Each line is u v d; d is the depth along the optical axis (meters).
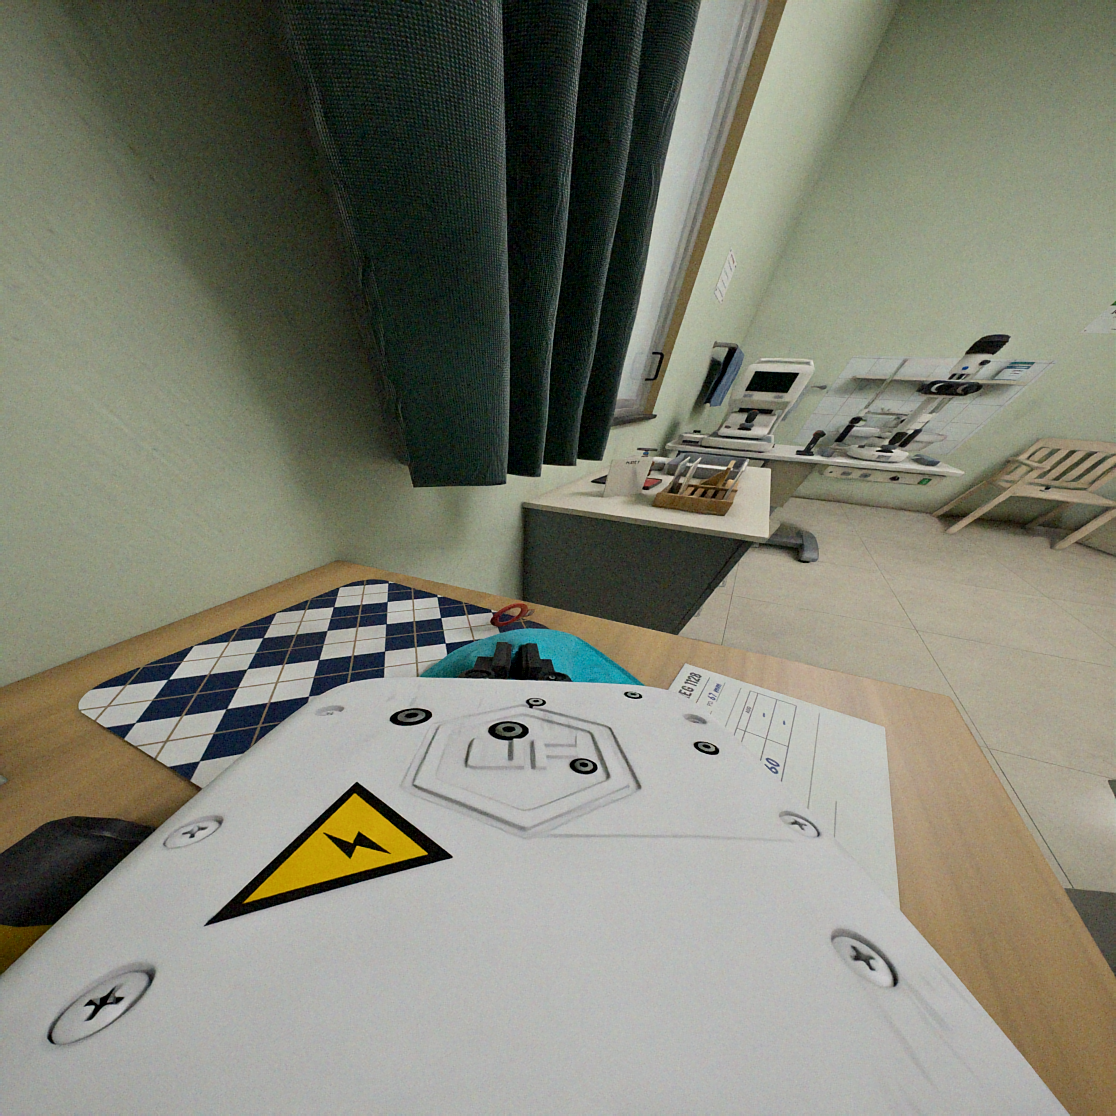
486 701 0.091
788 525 2.285
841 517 2.495
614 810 0.056
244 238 0.229
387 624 0.309
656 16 0.226
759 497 0.872
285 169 0.229
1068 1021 0.128
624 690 0.107
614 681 0.263
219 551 0.308
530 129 0.201
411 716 0.080
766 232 1.375
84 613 0.254
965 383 1.112
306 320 0.278
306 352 0.289
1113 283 1.660
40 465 0.206
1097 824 0.717
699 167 0.778
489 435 0.299
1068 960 0.142
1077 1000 0.133
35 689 0.234
